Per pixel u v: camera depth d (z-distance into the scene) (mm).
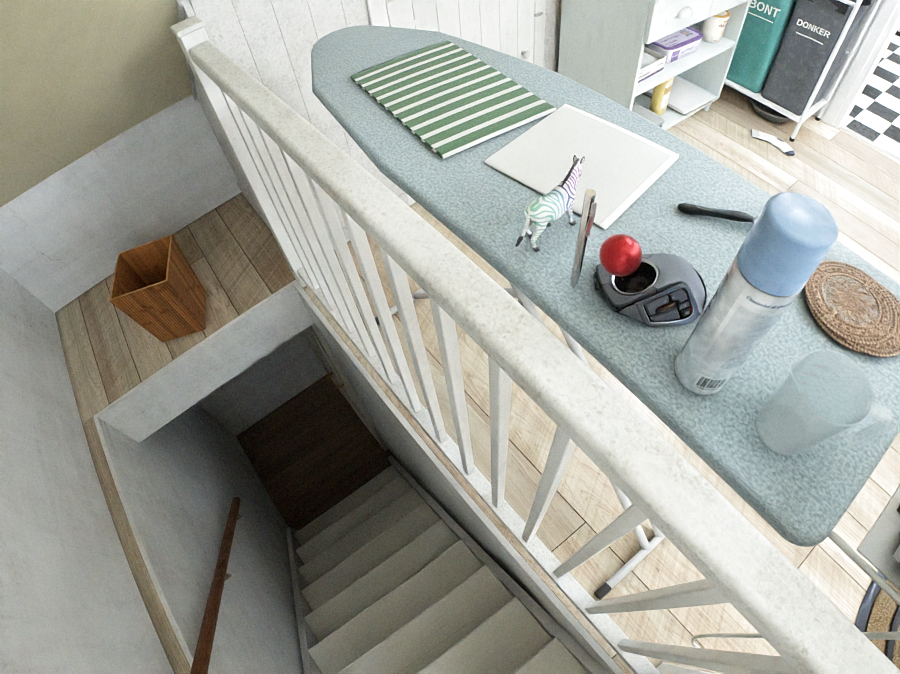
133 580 1236
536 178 637
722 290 365
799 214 288
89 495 1310
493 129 696
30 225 1563
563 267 561
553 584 1164
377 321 1619
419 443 1408
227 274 1837
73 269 1792
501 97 747
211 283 1822
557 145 675
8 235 1528
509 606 1487
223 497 2388
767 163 1908
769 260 302
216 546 1864
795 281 304
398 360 1105
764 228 297
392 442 2665
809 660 302
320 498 3341
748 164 1911
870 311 477
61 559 1006
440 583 1904
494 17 1518
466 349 1557
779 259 296
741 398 453
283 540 2887
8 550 861
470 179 655
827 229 279
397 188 1840
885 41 1628
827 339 476
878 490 1163
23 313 1565
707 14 1521
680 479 391
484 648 1423
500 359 487
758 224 305
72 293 1853
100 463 1453
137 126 1607
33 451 1168
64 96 1062
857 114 2072
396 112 750
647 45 1822
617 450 412
